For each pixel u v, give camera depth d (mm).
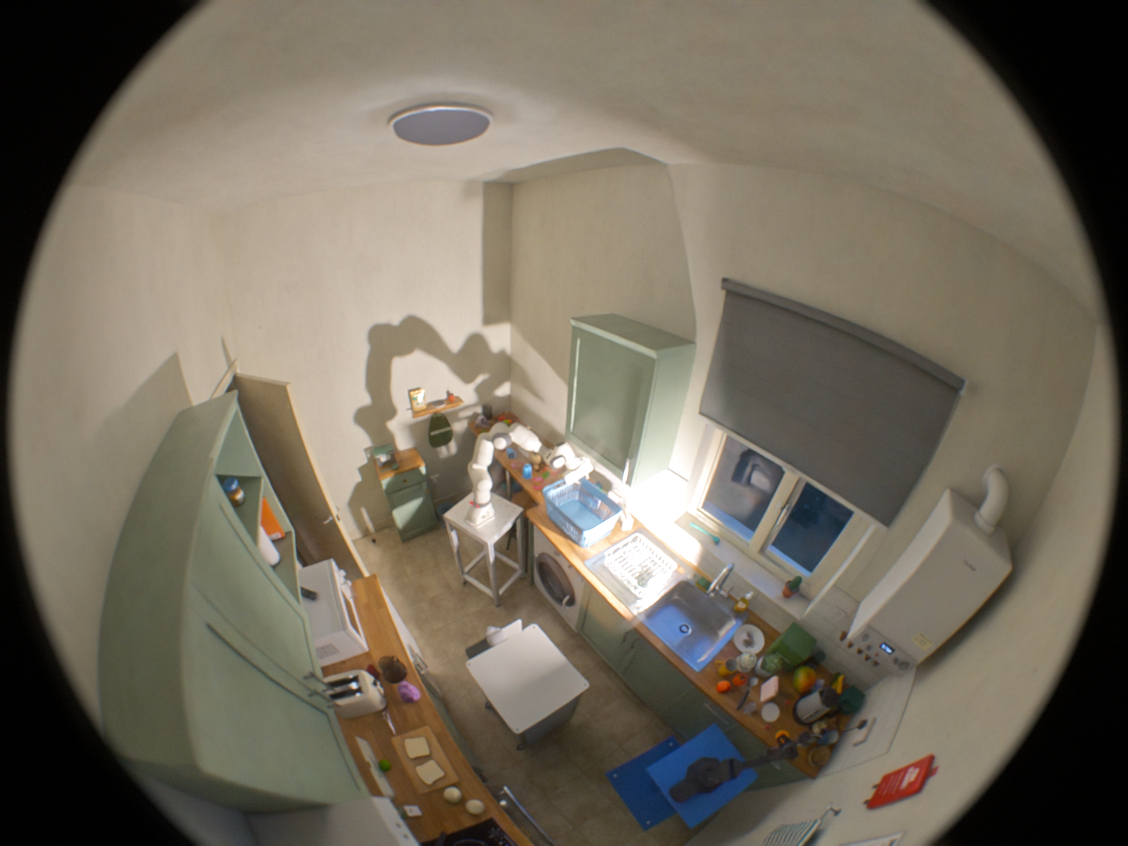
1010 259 297
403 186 1949
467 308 2754
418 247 2260
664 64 441
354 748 783
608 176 1681
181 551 354
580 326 1793
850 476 1093
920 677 611
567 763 1505
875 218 738
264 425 1674
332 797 325
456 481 3501
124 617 162
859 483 1061
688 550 1998
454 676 2002
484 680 1338
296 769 307
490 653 1471
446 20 279
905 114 217
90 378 231
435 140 851
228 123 320
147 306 523
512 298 2915
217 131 320
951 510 613
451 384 2988
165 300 659
